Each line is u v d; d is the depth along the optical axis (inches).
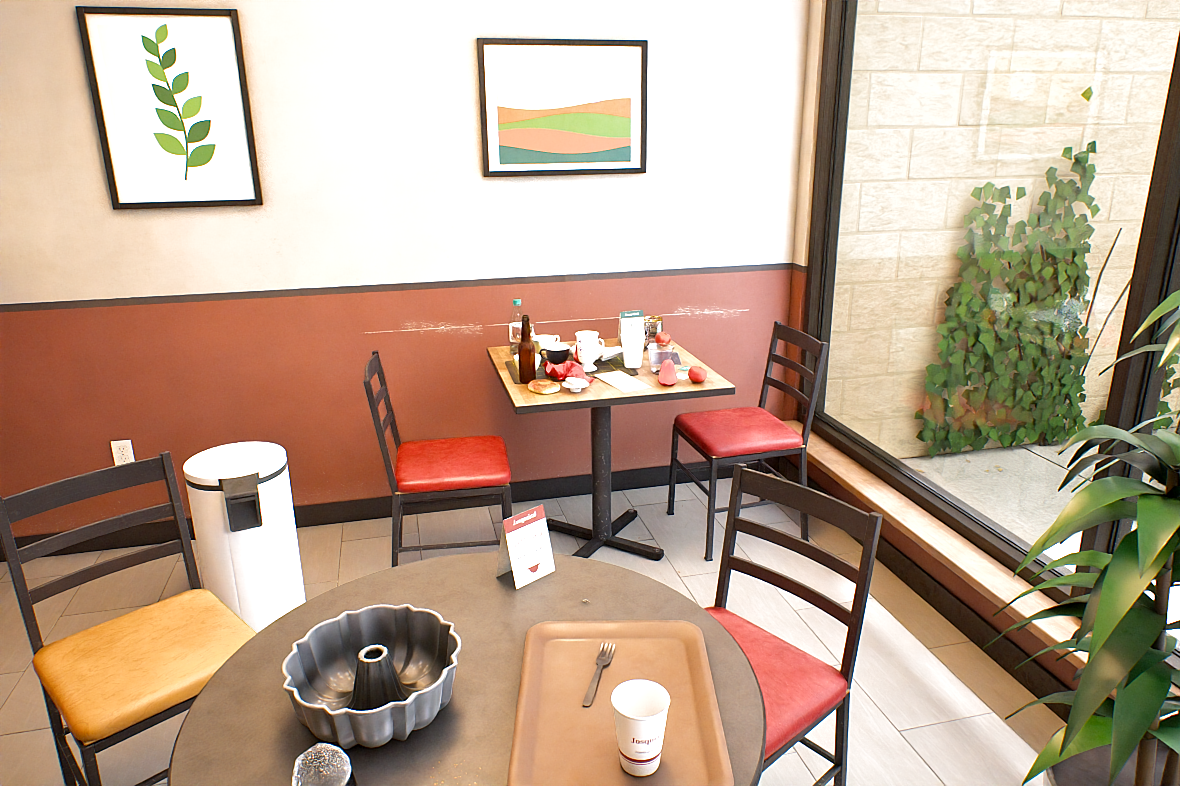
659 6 125.15
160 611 80.02
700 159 133.79
